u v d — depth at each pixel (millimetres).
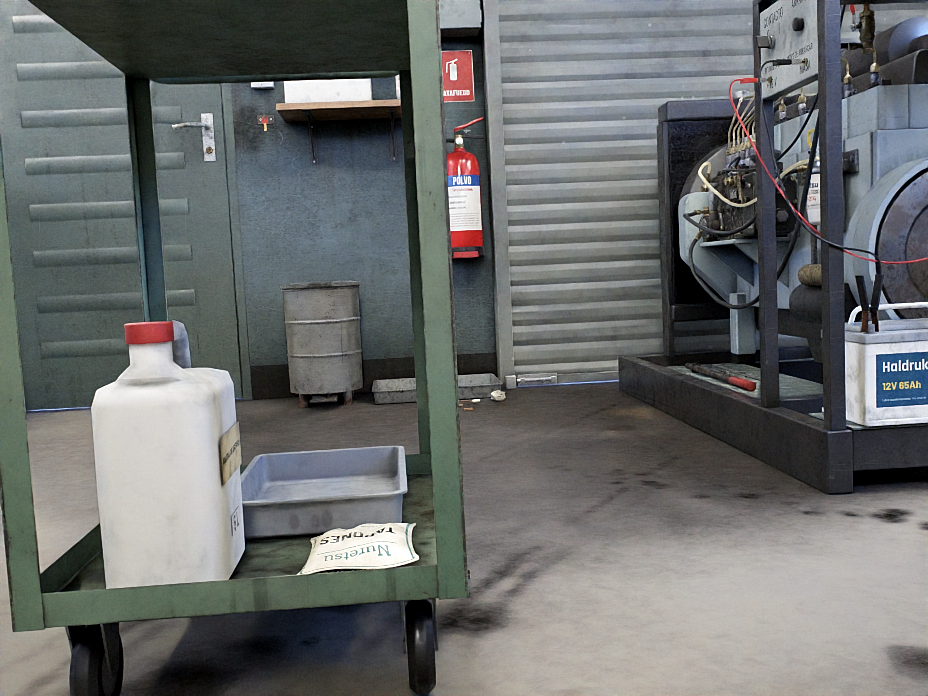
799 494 1696
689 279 3098
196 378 938
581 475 1937
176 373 915
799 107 2471
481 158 3436
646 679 975
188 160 3354
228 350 3420
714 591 1223
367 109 3195
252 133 3363
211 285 3396
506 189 3390
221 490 941
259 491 1343
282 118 3367
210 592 878
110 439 894
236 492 1018
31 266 3340
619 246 3439
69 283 3355
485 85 3371
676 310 3092
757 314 2782
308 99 3137
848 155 2138
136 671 1059
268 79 1444
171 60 1266
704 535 1473
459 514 889
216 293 3400
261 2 1023
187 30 1121
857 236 1978
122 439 894
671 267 3099
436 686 983
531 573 1331
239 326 3415
